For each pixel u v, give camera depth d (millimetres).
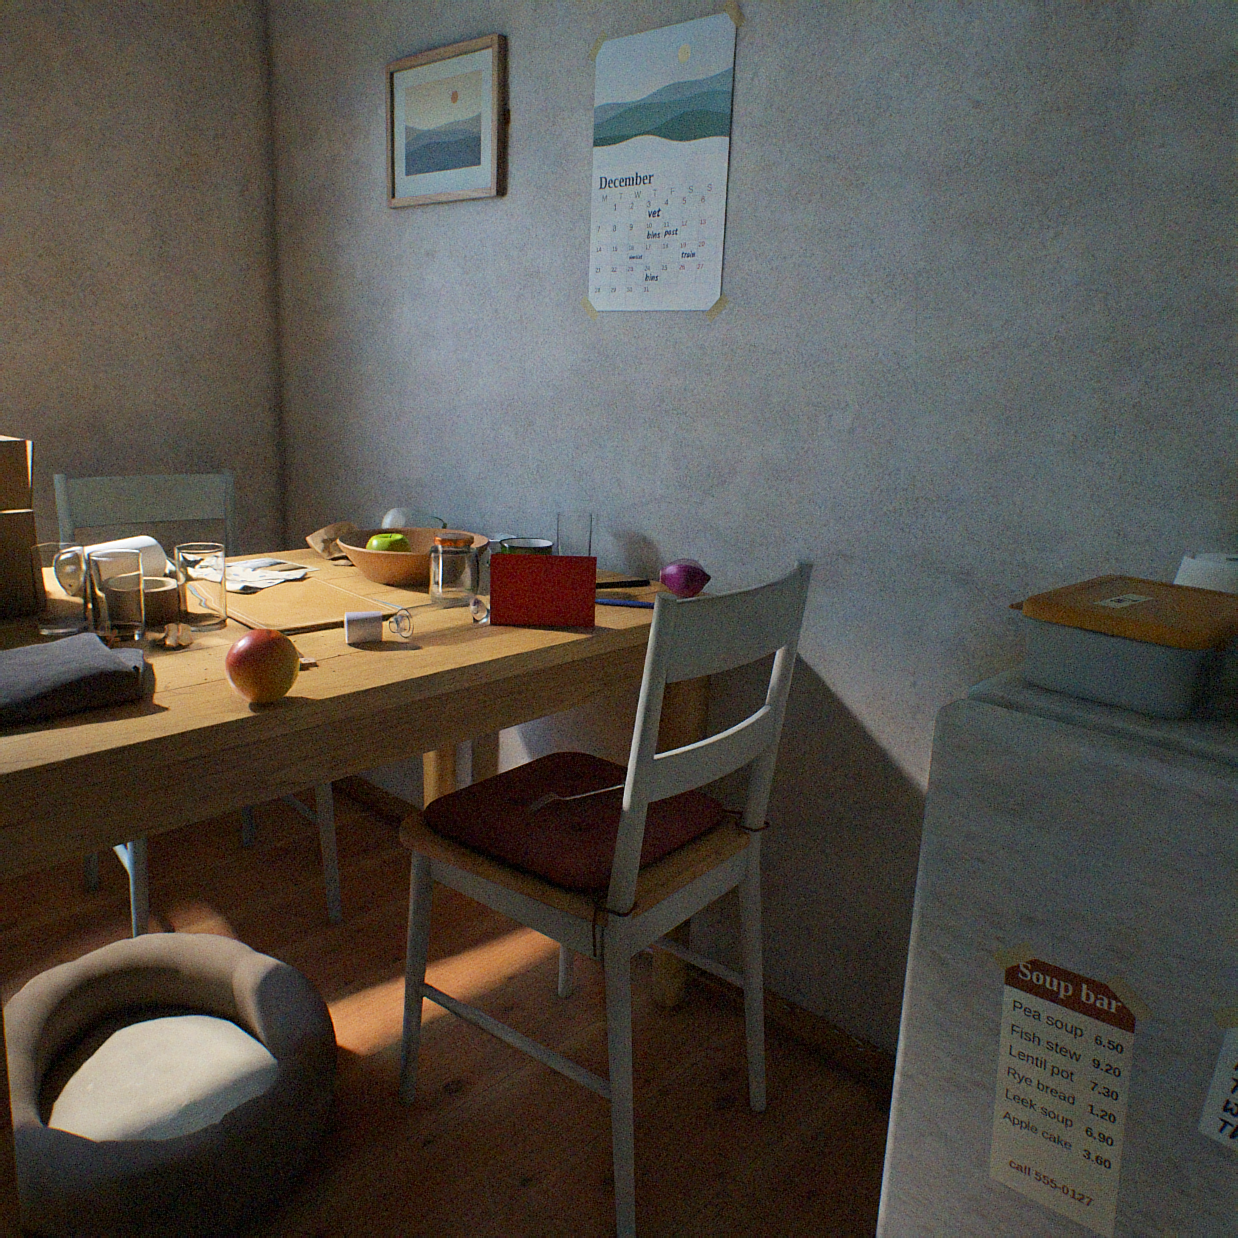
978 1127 870
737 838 1470
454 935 2023
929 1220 917
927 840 866
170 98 2288
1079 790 772
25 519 1371
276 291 2553
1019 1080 838
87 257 2222
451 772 2224
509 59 1900
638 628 1495
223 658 1246
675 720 1702
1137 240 1234
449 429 2170
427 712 1298
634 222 1750
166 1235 1254
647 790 1205
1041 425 1341
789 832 1711
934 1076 892
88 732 991
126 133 2235
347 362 2390
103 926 2001
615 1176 1315
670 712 1707
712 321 1672
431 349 2173
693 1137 1519
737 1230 1358
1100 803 763
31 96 2091
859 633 1568
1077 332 1295
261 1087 1516
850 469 1539
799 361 1573
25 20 2059
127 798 1030
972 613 1441
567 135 1829
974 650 1447
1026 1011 825
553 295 1908
